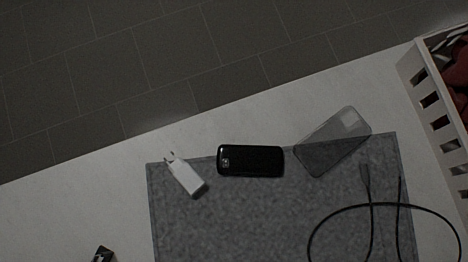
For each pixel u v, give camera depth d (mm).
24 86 1631
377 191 749
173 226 732
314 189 749
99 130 1592
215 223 734
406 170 763
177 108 1616
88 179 753
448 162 728
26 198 743
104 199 745
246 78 1646
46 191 746
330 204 743
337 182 753
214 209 740
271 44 1681
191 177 729
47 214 737
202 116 782
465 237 734
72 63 1655
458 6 1740
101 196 746
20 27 1693
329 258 721
